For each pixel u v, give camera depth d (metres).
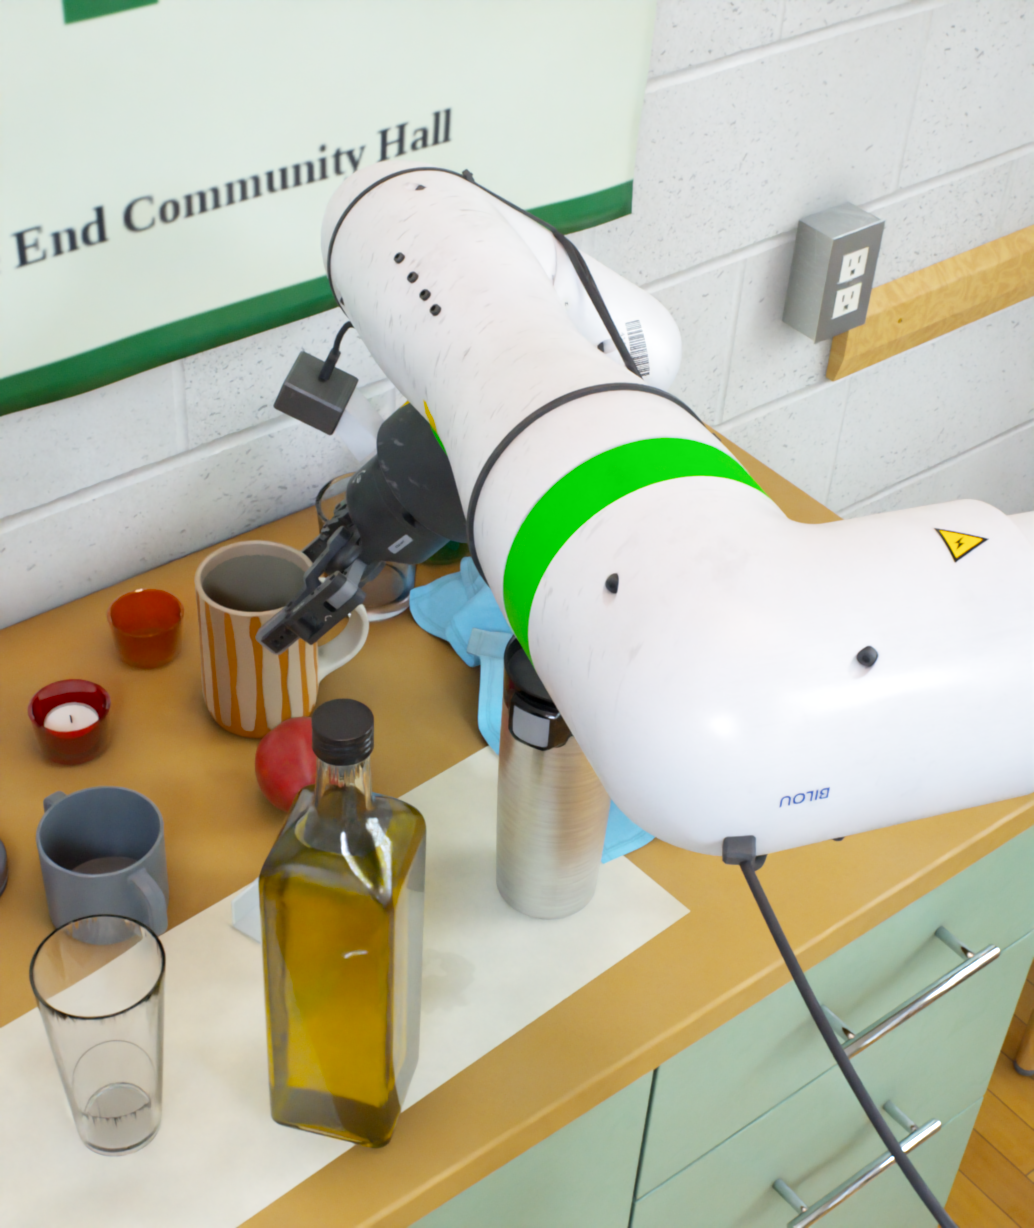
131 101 1.212
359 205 1.030
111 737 1.347
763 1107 1.388
